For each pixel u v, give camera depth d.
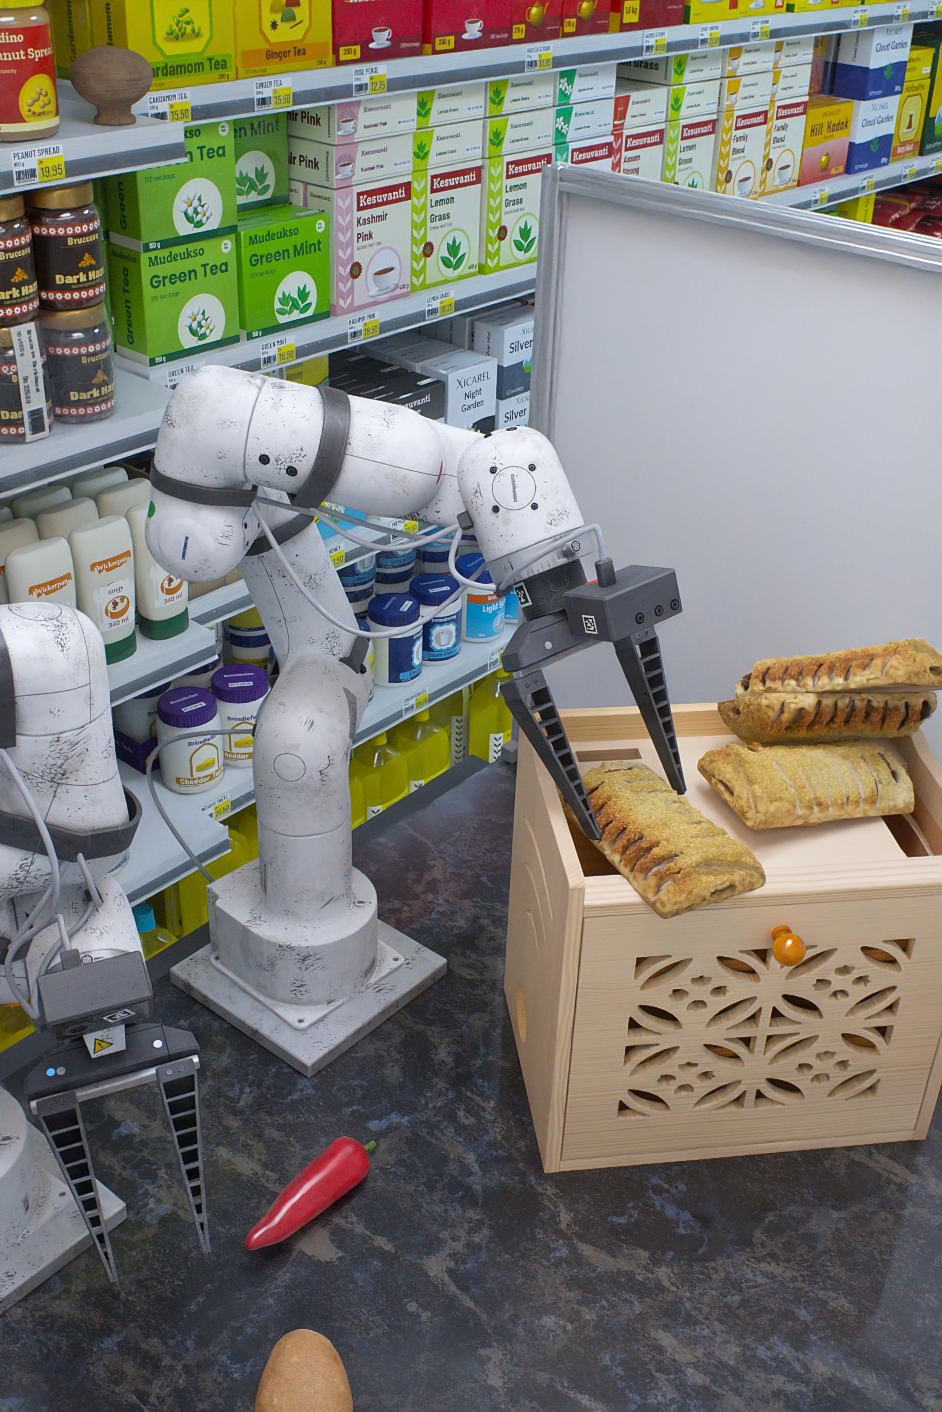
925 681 1.072
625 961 1.057
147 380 1.833
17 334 1.582
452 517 1.127
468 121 2.129
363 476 1.040
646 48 2.330
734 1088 1.145
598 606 0.987
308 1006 1.285
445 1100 1.228
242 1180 1.149
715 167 2.640
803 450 1.310
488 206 2.215
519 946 1.244
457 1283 1.074
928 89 3.141
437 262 2.188
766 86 2.658
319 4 1.844
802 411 1.295
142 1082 0.975
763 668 1.156
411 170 2.069
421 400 2.263
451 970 1.366
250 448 1.045
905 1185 1.163
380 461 1.034
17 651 0.881
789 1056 1.135
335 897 1.265
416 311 2.158
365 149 1.988
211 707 2.185
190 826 2.112
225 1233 1.106
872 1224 1.129
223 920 1.294
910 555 1.281
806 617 1.376
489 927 1.419
